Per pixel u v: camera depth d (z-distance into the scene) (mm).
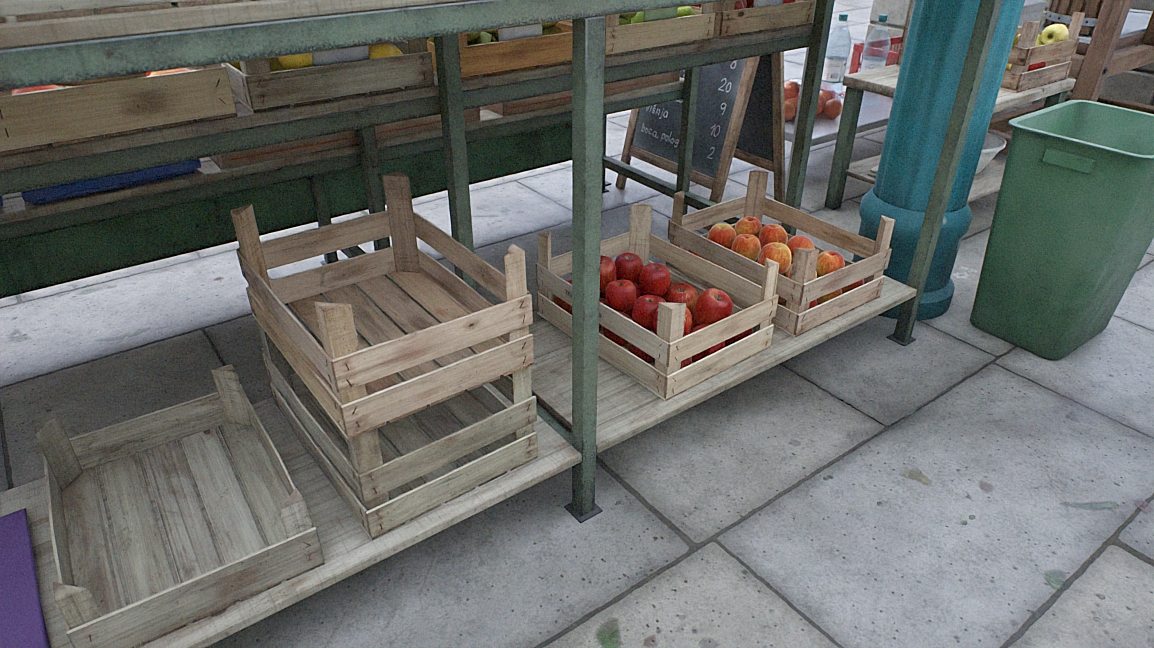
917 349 1810
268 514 1132
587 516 1336
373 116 1224
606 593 1201
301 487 1188
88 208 1397
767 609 1177
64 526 1095
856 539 1300
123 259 1842
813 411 1603
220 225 1946
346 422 980
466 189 1353
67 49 619
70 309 1941
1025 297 1762
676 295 1584
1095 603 1190
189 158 1087
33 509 1143
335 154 1634
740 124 2241
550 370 1465
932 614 1171
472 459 1239
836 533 1312
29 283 1744
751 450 1495
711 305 1463
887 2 4219
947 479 1428
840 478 1429
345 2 733
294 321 1018
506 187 2683
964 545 1290
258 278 1122
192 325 1879
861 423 1569
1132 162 1489
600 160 1012
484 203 2557
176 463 1225
